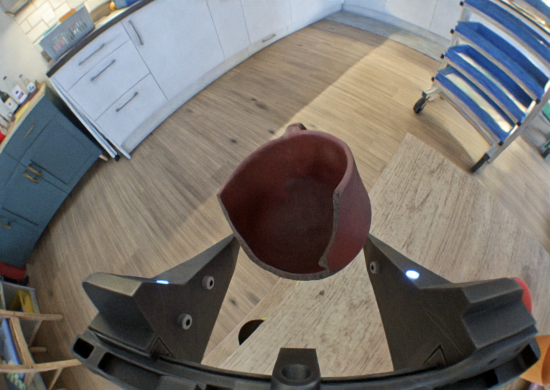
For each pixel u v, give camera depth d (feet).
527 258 0.688
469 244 0.815
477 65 2.700
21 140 2.548
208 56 4.694
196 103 5.231
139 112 4.273
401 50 5.419
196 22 3.790
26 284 3.722
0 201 2.523
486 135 3.222
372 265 0.317
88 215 4.295
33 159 3.004
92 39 2.390
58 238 4.184
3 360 1.361
